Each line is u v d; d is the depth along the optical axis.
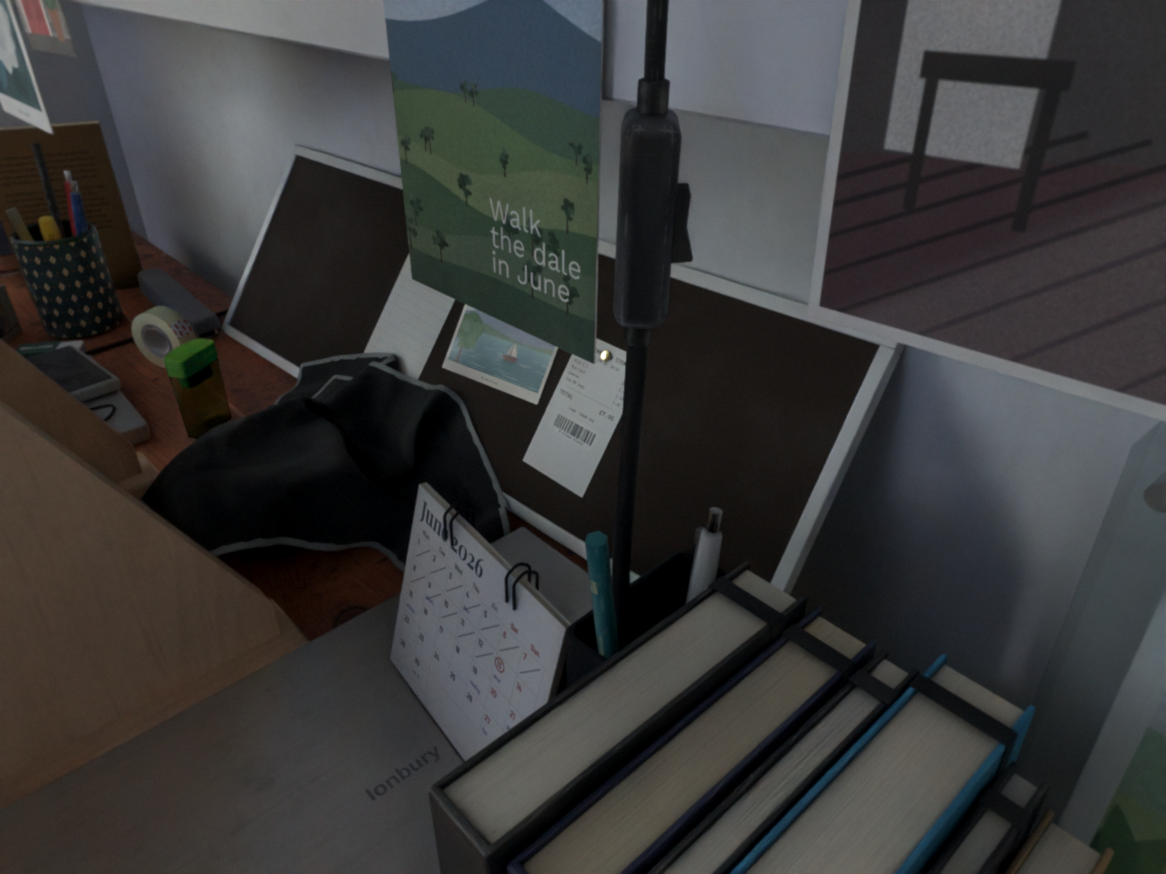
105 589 0.401
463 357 0.654
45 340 0.853
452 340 0.665
